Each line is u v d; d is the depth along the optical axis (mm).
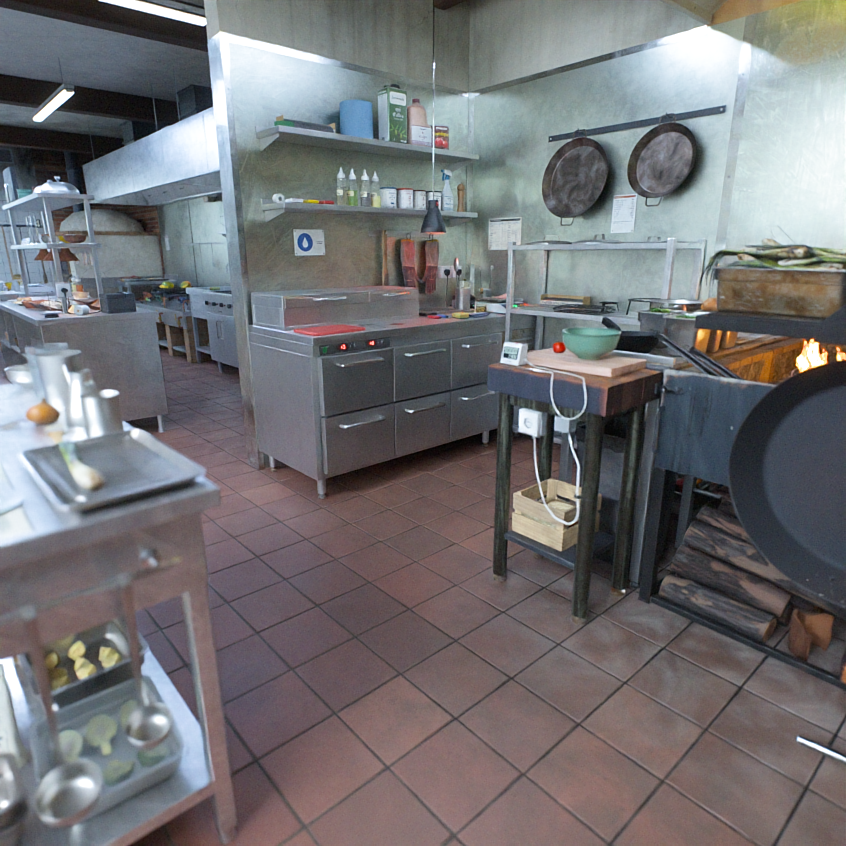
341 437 3091
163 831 1369
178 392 5665
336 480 3462
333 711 1725
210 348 6504
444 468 3644
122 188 7151
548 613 2182
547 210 3795
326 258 3625
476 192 4210
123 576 993
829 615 1937
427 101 3877
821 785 1475
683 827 1370
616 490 2407
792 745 1595
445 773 1515
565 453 2464
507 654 1961
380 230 3847
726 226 3011
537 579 2408
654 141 3165
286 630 2091
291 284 3506
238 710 1727
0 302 5026
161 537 1074
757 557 2071
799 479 1705
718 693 1784
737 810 1411
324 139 3214
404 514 3010
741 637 1997
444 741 1614
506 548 2356
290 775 1511
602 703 1750
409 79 3744
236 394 5575
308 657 1951
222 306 5998
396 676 1866
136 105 6531
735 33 2818
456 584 2379
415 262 4101
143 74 5764
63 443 1162
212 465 3716
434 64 3850
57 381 1599
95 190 8019
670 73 3074
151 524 1027
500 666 1904
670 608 2180
